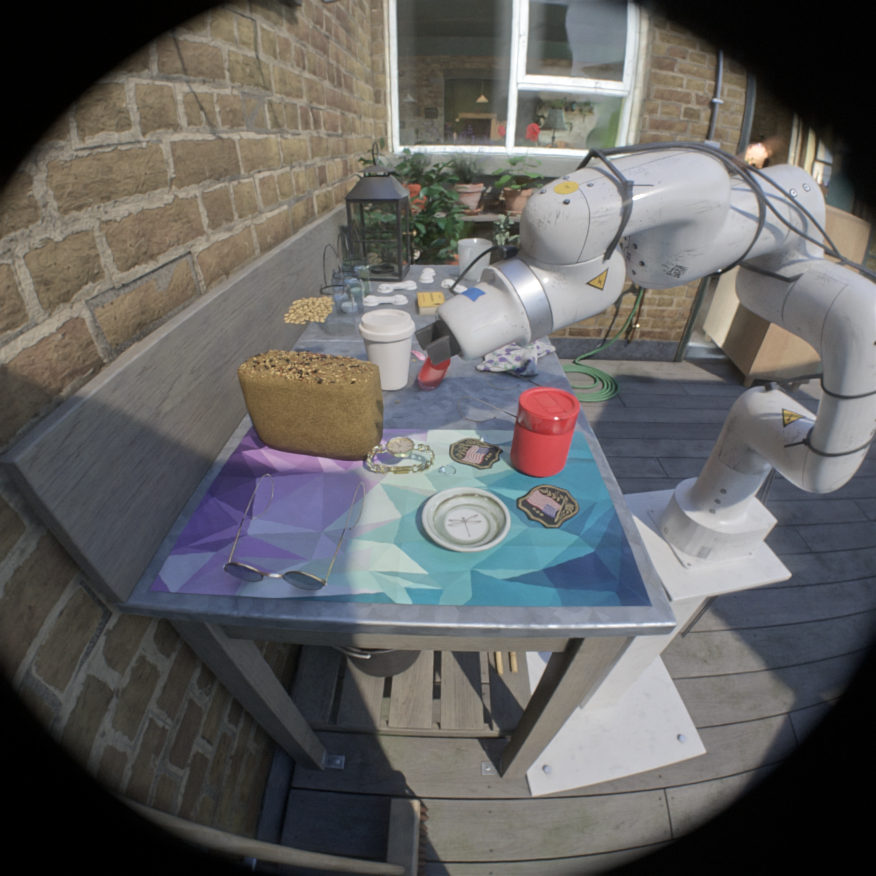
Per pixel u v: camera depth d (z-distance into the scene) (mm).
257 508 507
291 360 541
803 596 1280
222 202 632
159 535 457
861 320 297
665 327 2569
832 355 328
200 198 571
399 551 454
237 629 495
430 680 897
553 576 430
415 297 1147
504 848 792
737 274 415
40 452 301
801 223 320
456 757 962
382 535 474
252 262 717
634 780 895
